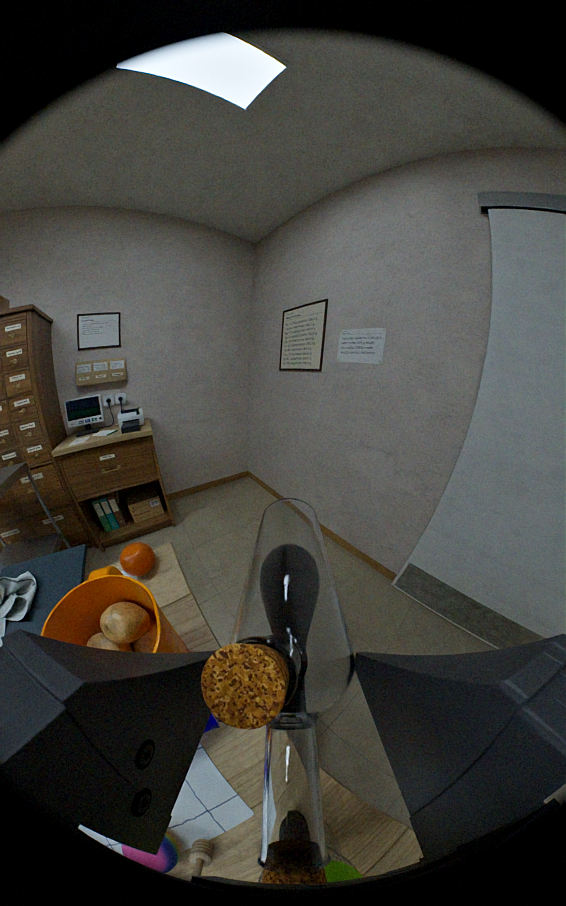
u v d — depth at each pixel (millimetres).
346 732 368
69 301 602
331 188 583
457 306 536
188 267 1045
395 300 721
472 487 658
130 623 112
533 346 350
